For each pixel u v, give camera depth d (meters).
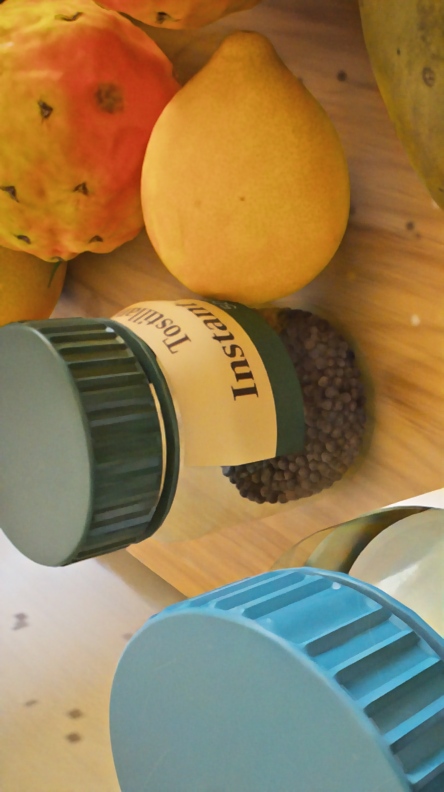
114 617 0.332
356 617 0.118
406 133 0.147
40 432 0.175
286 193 0.189
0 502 0.195
